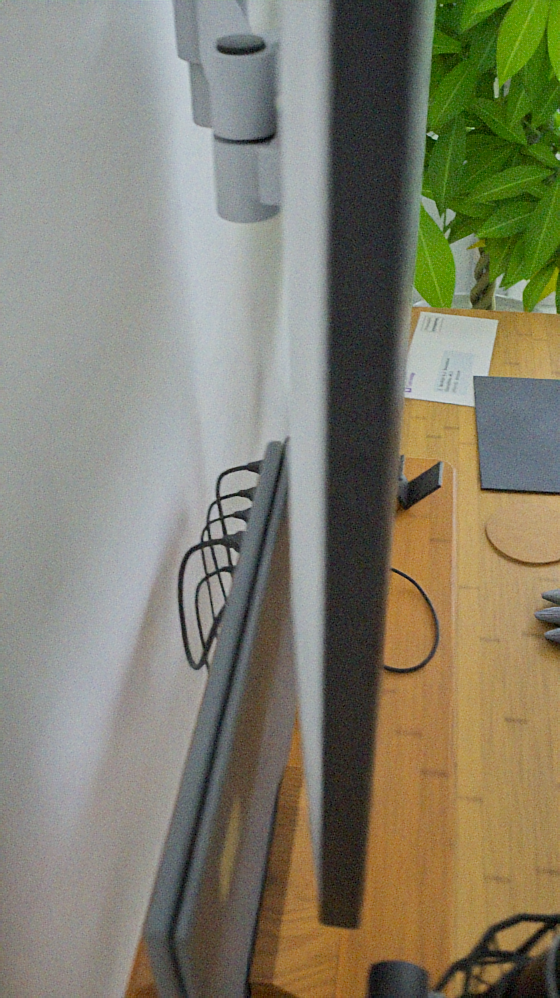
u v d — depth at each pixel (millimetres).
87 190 590
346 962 565
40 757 585
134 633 778
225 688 441
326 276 214
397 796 648
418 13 176
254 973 518
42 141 515
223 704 436
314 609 313
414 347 1292
